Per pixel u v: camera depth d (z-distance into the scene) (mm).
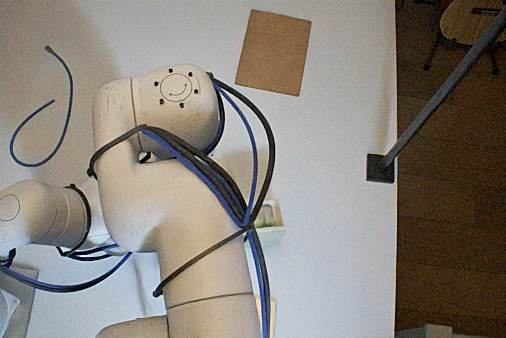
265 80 1145
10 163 1043
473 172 2081
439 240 1969
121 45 1159
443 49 2287
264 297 473
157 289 435
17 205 577
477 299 1895
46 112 1089
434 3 2256
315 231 1036
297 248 1022
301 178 1074
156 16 1193
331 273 1008
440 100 777
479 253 1960
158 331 487
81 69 1131
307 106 1134
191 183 443
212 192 445
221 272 421
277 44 1180
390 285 1007
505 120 2180
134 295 968
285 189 1063
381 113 1141
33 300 948
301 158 1090
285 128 1112
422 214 2002
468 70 691
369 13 1236
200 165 445
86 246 708
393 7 1249
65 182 1037
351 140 1112
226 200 444
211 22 1196
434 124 2147
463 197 2039
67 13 1181
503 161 2109
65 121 1084
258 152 1088
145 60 1149
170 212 435
